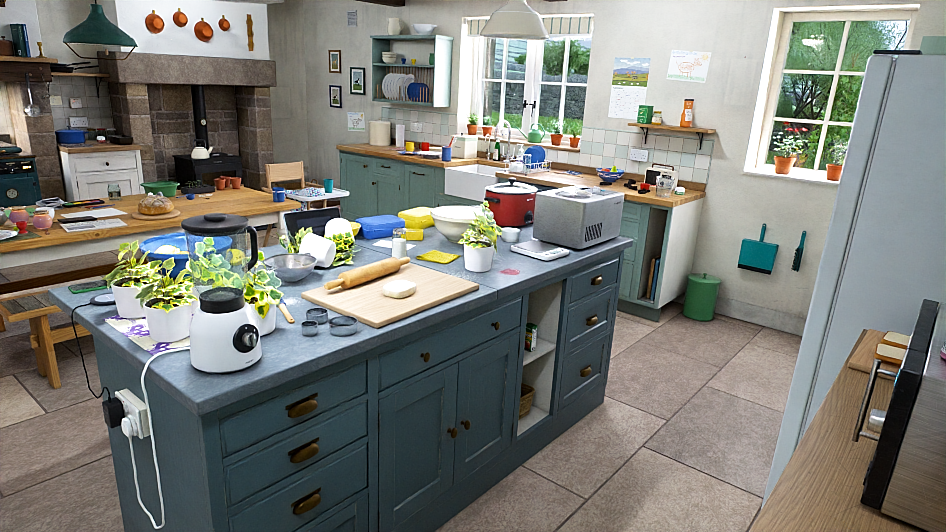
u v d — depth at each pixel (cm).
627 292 441.9
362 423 180.1
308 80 728.5
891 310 192.8
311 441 165.6
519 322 236.6
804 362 213.4
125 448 180.2
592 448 282.1
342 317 176.2
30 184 481.9
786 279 425.1
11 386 309.3
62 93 542.4
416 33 601.1
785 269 424.2
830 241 200.2
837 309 202.9
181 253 199.2
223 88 653.3
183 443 148.4
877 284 193.8
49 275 393.0
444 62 571.3
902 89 179.3
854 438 118.7
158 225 347.8
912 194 183.0
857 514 107.3
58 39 531.4
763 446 290.2
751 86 414.0
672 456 278.8
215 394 136.3
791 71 421.1
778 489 113.1
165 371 145.2
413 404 198.1
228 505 149.8
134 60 541.7
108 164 530.6
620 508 242.7
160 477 165.0
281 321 177.5
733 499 251.4
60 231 319.8
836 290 203.1
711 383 350.3
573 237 267.4
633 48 462.1
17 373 322.4
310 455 163.7
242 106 663.2
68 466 250.7
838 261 199.9
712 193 446.3
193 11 573.5
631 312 449.9
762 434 300.4
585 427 299.1
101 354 176.3
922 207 182.1
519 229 301.9
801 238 411.8
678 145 454.3
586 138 503.0
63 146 516.5
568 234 268.8
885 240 190.0
